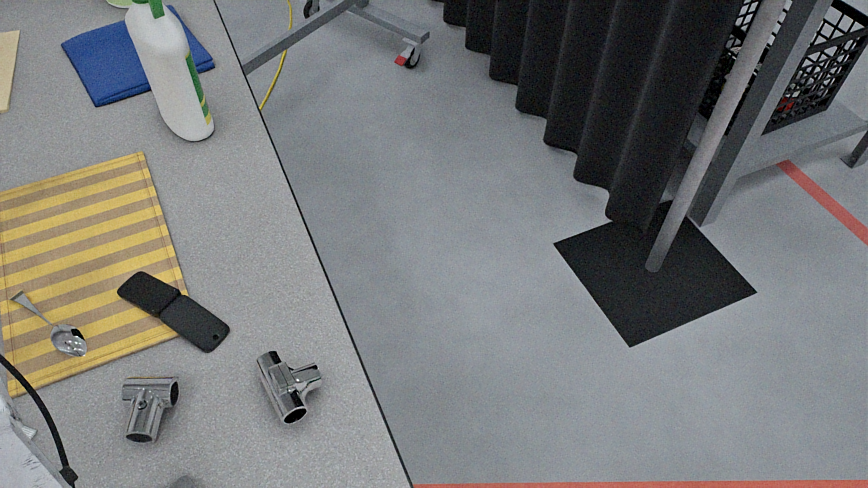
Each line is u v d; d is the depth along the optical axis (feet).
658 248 5.545
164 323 2.559
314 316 2.642
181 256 2.830
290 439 2.322
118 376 2.474
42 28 3.884
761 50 4.025
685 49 4.579
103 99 3.438
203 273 2.774
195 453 2.291
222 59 3.705
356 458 2.280
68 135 3.306
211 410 2.390
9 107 3.438
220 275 2.768
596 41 5.622
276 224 2.945
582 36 5.631
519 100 6.894
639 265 5.826
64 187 3.064
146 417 2.266
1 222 2.929
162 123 3.366
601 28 5.518
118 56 3.663
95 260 2.798
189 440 2.320
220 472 2.249
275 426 2.352
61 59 3.698
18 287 2.710
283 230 2.923
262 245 2.869
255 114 3.412
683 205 5.103
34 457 1.501
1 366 2.500
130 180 3.093
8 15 3.966
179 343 2.563
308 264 2.805
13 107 3.439
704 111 6.034
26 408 2.394
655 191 5.585
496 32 6.880
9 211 2.970
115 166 3.151
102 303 2.662
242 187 3.086
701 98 4.700
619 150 5.876
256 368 2.389
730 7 4.252
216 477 2.239
